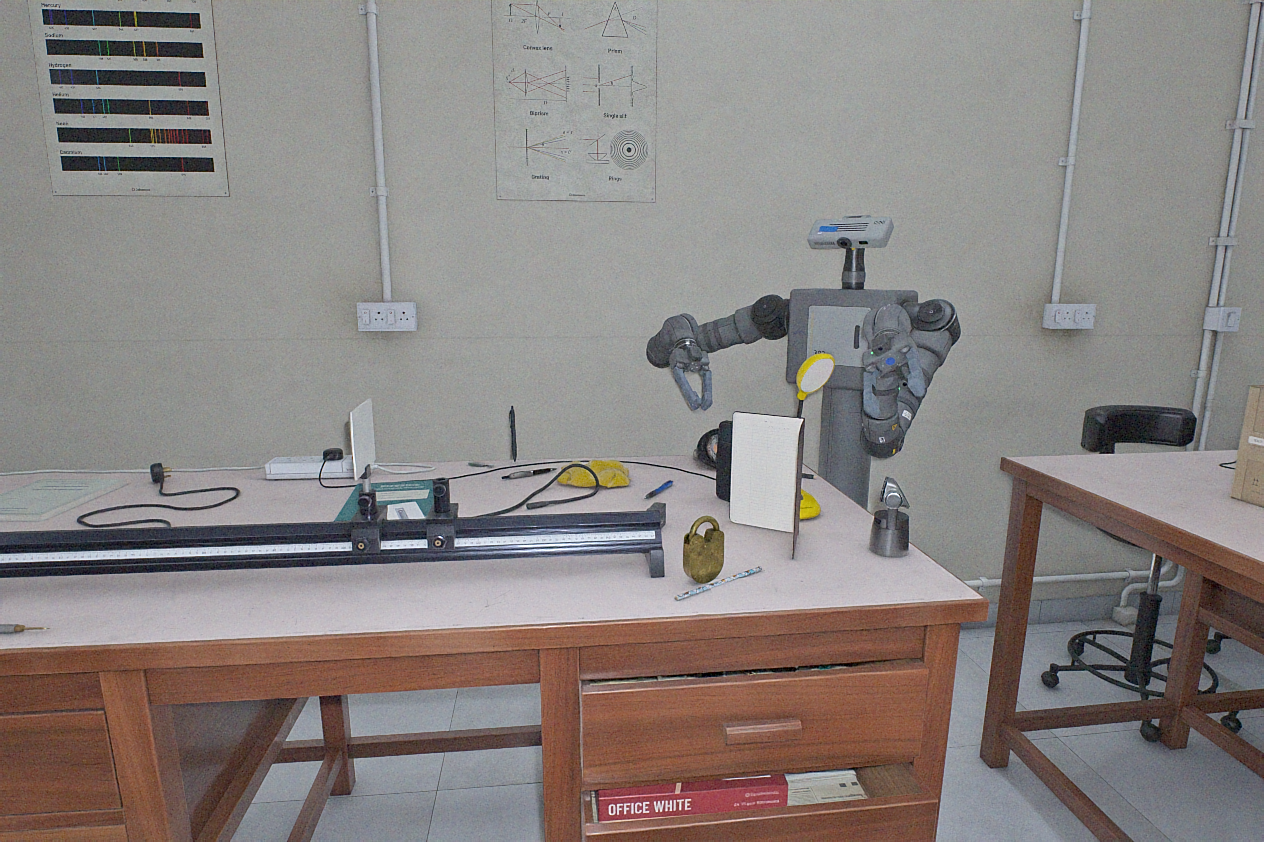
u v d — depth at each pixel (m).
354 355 2.292
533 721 2.195
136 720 0.943
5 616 0.967
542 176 2.252
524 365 2.368
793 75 2.289
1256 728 2.150
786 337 2.461
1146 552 2.828
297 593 1.052
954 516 2.684
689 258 2.365
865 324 1.523
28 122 2.042
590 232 2.308
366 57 2.123
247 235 2.180
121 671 0.927
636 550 1.129
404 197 2.216
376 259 2.242
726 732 1.012
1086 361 2.625
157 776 0.963
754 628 1.003
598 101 2.228
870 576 1.125
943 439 2.614
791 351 2.077
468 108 2.188
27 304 2.139
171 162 2.109
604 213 2.302
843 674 1.045
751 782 1.122
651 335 2.401
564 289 2.334
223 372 2.252
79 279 2.144
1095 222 2.520
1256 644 1.799
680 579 1.111
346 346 2.284
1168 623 2.823
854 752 1.073
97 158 2.082
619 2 2.178
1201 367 2.669
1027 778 1.944
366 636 0.934
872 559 1.192
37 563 1.021
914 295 1.961
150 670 0.938
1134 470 1.747
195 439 2.282
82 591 1.048
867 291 1.915
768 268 2.405
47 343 2.168
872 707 1.061
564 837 1.062
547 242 2.298
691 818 1.003
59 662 0.890
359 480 1.630
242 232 2.177
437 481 1.090
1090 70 2.407
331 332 2.269
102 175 2.092
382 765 1.989
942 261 2.477
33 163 2.065
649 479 1.653
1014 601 1.881
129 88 2.056
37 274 2.126
